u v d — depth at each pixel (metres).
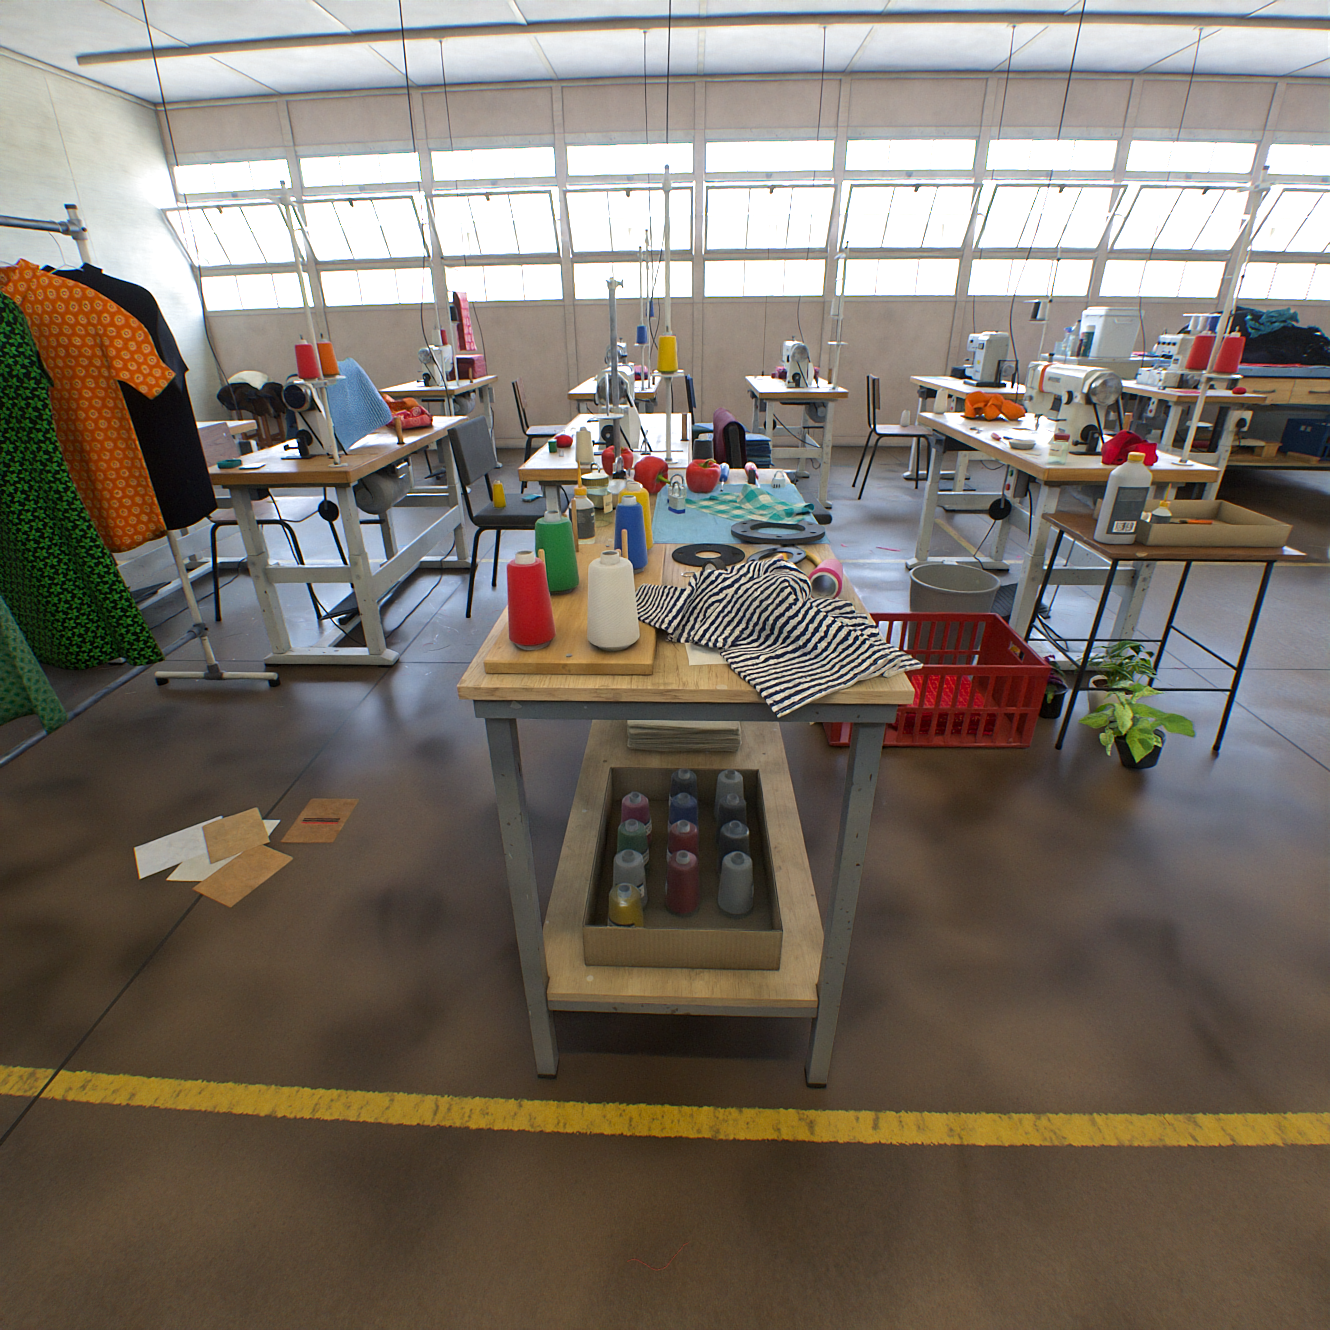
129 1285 0.917
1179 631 2.191
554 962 1.149
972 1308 0.891
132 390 1.960
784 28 4.643
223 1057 1.226
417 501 3.490
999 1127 1.102
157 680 2.506
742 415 6.759
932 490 3.340
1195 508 2.045
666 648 0.881
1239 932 1.438
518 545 3.996
